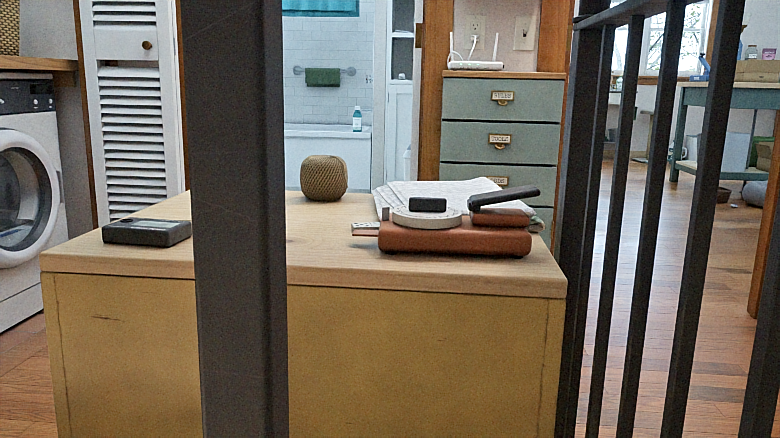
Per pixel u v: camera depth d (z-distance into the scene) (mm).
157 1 2026
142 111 2118
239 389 93
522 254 654
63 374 670
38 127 2093
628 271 2805
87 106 2196
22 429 1455
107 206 2205
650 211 505
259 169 86
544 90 1854
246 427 95
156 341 650
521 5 2038
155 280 635
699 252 412
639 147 7124
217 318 91
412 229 657
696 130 7022
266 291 90
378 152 4348
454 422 638
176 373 657
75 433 686
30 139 1989
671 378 438
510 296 604
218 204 87
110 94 2114
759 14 6691
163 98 2097
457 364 623
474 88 1872
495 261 646
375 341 626
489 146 1907
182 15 82
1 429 1453
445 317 613
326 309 624
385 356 629
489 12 2053
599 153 693
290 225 785
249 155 85
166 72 2076
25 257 1986
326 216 841
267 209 88
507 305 604
